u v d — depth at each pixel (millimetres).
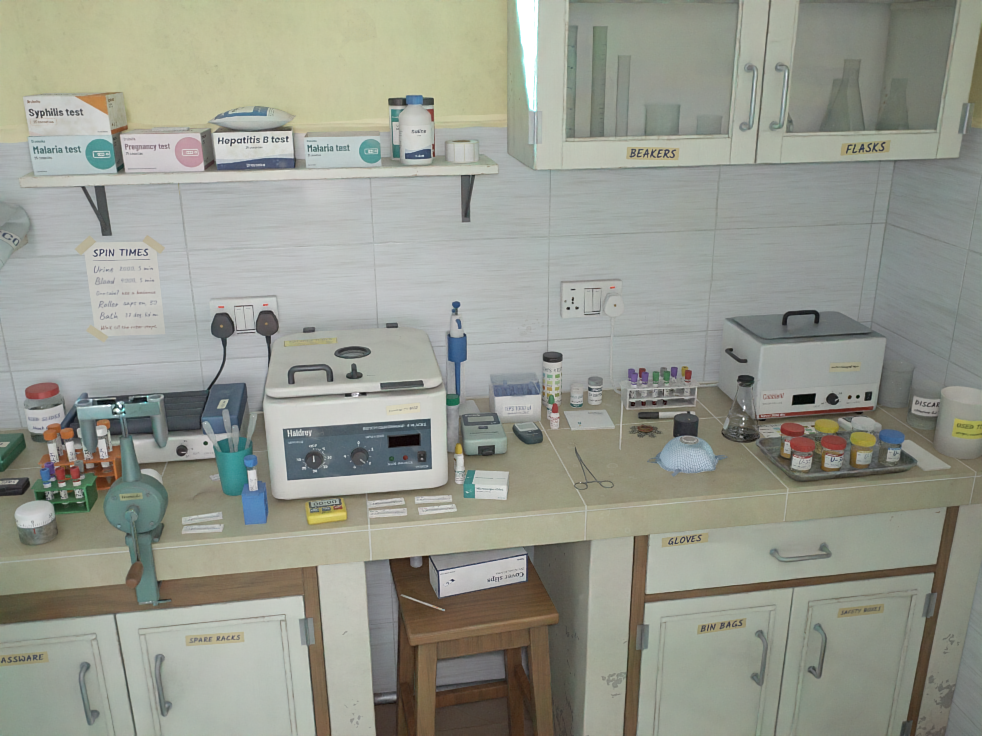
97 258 1952
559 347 2203
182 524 1638
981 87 1891
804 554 1878
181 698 1748
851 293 2285
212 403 1912
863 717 2063
